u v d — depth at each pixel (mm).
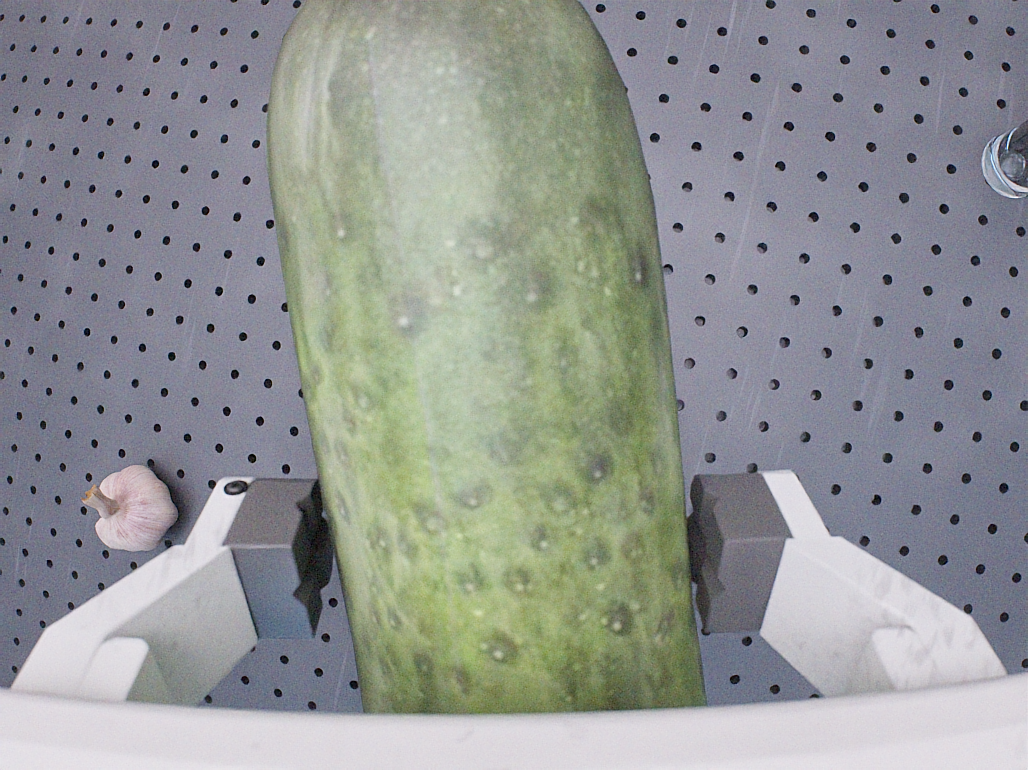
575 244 78
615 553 84
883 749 52
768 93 400
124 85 465
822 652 87
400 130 73
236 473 452
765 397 402
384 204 75
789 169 399
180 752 53
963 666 68
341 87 74
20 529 482
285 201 84
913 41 386
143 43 463
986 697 57
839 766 51
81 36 471
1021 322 379
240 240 451
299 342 89
